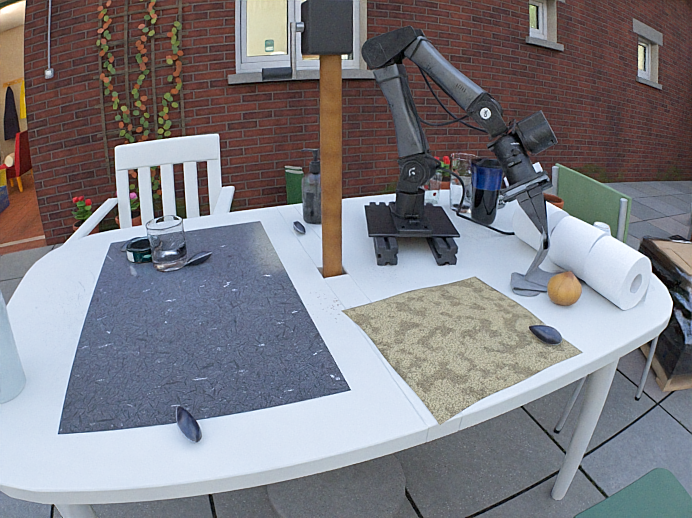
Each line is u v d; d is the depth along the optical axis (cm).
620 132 437.2
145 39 248.4
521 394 52.2
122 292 75.6
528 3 331.7
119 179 155.3
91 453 40.7
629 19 376.2
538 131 74.3
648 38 396.9
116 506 100.4
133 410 48.2
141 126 277.0
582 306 70.8
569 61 372.5
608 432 125.0
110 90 257.6
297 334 65.0
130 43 248.7
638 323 64.3
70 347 59.1
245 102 297.1
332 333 65.6
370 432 47.3
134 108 269.9
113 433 44.3
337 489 105.5
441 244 85.6
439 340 63.4
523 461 120.0
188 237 100.0
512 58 351.2
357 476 109.6
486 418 51.5
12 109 503.9
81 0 218.9
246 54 296.2
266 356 60.0
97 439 42.9
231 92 290.5
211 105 289.5
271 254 91.0
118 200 157.0
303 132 321.2
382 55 81.2
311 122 320.0
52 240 282.4
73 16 222.0
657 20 391.7
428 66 78.8
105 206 148.0
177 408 47.1
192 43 265.3
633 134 447.7
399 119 85.8
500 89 360.5
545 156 408.8
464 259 89.1
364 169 350.2
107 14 232.2
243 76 284.0
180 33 257.4
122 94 262.3
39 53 222.8
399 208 94.1
